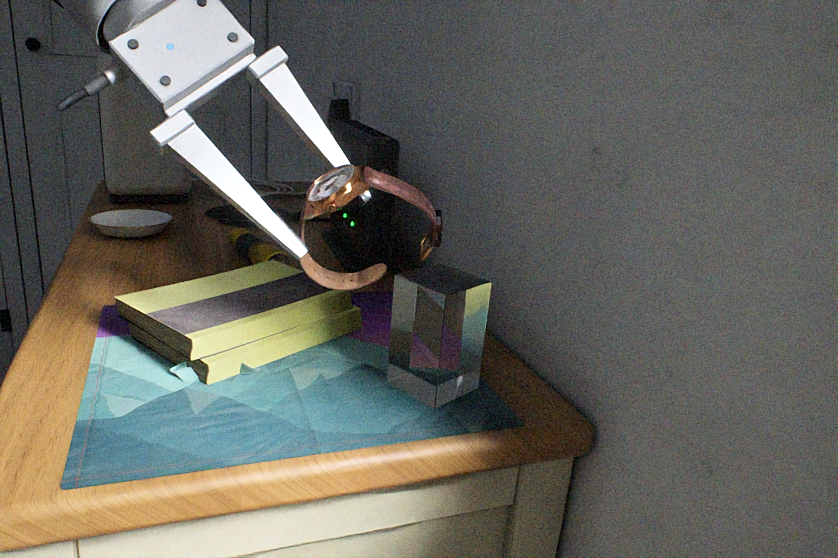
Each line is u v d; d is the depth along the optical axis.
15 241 1.809
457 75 0.653
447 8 0.669
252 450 0.388
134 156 0.918
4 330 1.880
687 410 0.375
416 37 0.755
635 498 0.422
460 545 0.477
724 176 0.343
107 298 0.599
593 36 0.443
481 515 0.474
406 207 0.813
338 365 0.504
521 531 0.480
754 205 0.326
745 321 0.334
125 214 0.835
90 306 0.578
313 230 0.887
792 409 0.310
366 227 0.693
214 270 0.697
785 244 0.310
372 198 0.680
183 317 0.482
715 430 0.356
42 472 0.355
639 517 0.419
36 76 1.700
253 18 1.831
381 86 0.887
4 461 0.362
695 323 0.366
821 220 0.292
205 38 0.401
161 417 0.415
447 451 0.411
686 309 0.372
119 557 0.374
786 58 0.305
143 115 0.906
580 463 0.479
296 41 1.451
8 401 0.420
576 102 0.464
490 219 0.598
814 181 0.295
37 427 0.395
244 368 0.474
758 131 0.322
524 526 0.479
